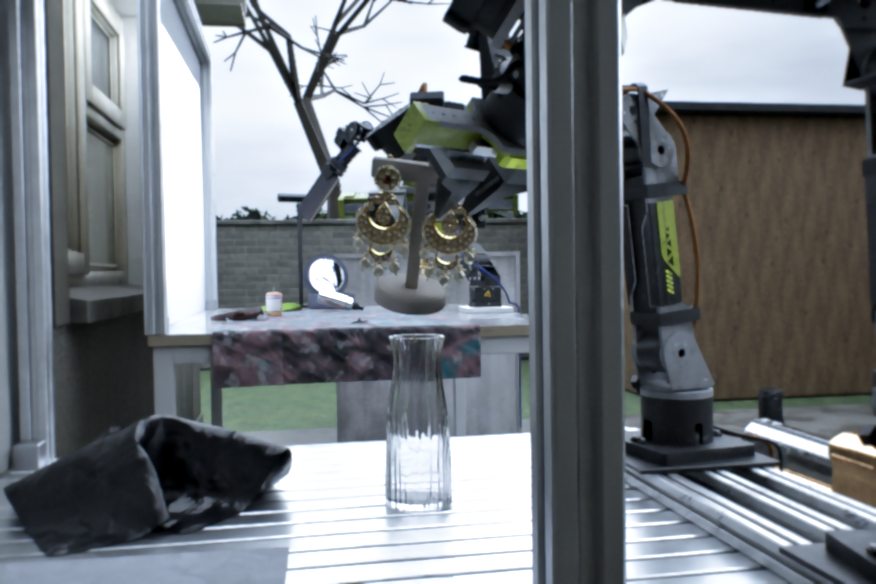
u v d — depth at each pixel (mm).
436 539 869
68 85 2353
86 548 851
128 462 926
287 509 986
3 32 1250
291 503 1012
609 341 210
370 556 819
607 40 208
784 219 6166
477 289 2667
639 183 1063
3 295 1210
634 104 1031
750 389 6153
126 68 3023
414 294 738
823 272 6226
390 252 730
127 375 2523
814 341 6227
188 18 2701
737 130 6089
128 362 2541
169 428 985
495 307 2659
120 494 915
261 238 8689
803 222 6191
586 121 213
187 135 2743
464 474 1143
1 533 911
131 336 2593
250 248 8674
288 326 2120
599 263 210
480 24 597
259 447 1000
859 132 6248
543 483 221
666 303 1059
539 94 218
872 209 659
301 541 868
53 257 1764
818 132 6194
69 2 2348
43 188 1255
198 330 2032
